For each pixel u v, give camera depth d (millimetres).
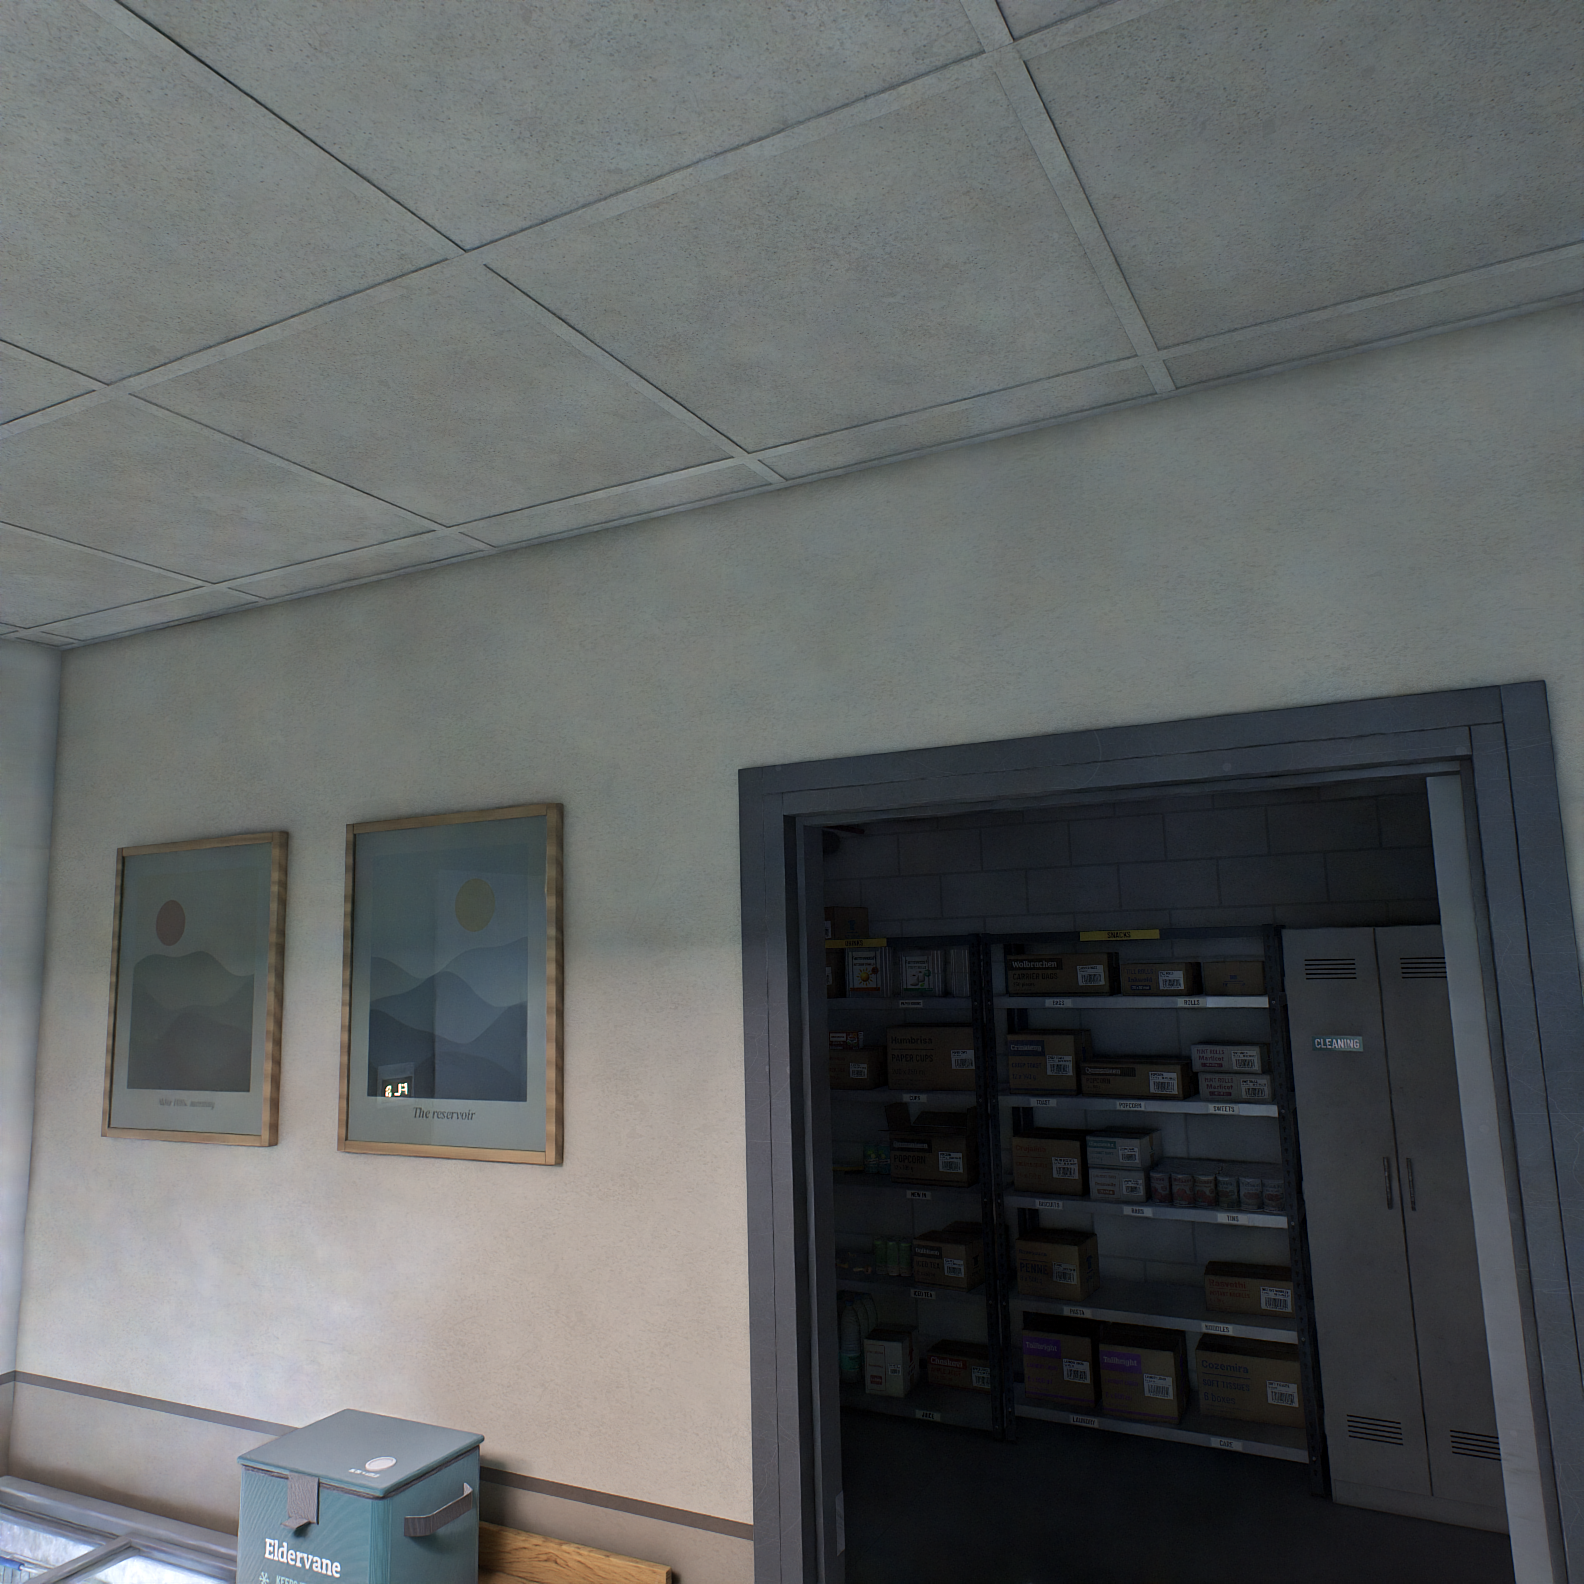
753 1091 1840
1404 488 1521
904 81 1059
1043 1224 5101
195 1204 2401
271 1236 2295
